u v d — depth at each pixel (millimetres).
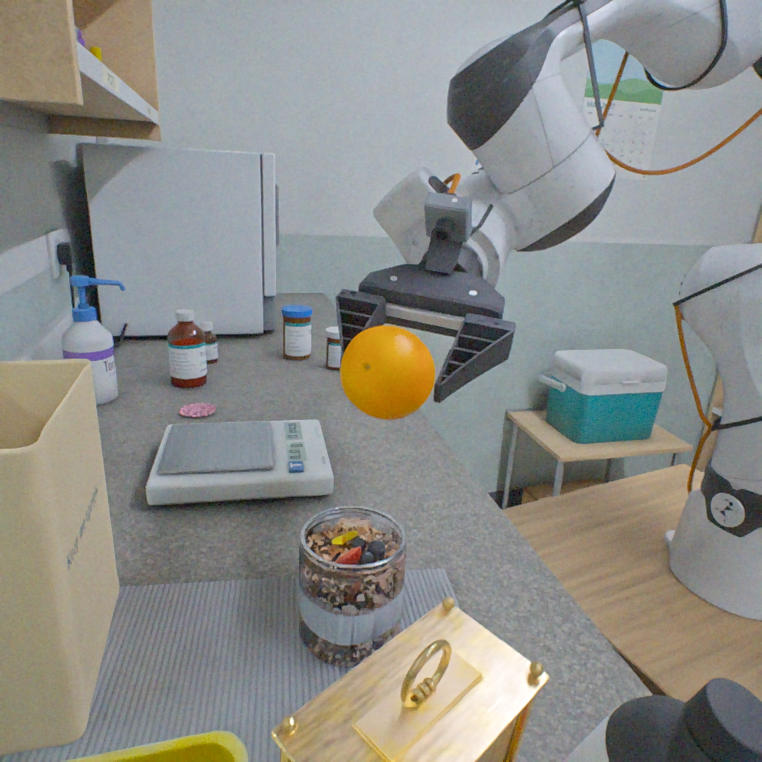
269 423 788
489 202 541
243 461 682
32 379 445
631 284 2177
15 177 893
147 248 1200
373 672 299
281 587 532
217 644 465
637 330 2255
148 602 505
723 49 531
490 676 304
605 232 2076
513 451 2230
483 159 526
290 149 1721
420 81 1747
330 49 1657
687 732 196
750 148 2106
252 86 1640
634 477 921
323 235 1830
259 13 1584
